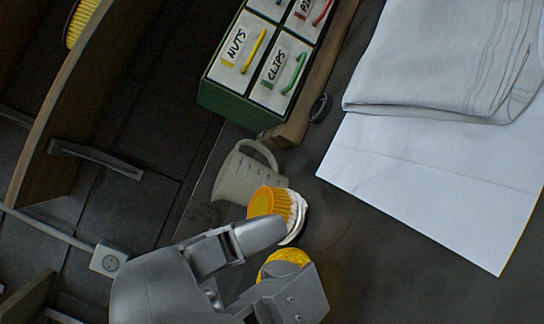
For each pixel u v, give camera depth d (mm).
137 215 659
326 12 410
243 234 170
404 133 207
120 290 94
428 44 197
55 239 611
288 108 406
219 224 685
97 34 405
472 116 143
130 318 80
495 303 96
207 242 161
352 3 430
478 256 114
